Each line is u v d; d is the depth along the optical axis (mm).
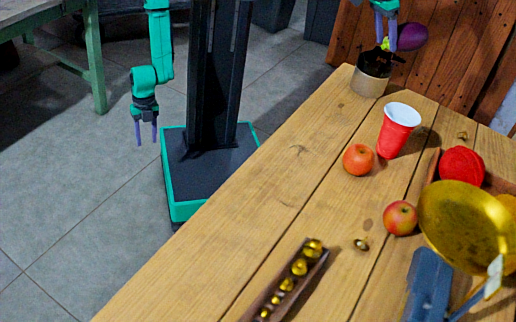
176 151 1538
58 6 1445
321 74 2609
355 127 907
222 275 590
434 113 1009
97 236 1483
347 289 599
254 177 748
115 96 2142
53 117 1949
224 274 591
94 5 1597
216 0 1143
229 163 1531
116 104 2091
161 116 2066
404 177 806
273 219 682
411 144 893
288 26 3104
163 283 565
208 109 1438
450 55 2158
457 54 2128
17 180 1614
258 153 797
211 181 1451
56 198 1582
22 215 1489
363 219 708
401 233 664
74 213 1544
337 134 878
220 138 1557
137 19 2883
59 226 1486
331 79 1050
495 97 2100
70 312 1240
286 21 3001
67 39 2557
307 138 853
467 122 1007
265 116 2184
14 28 1308
